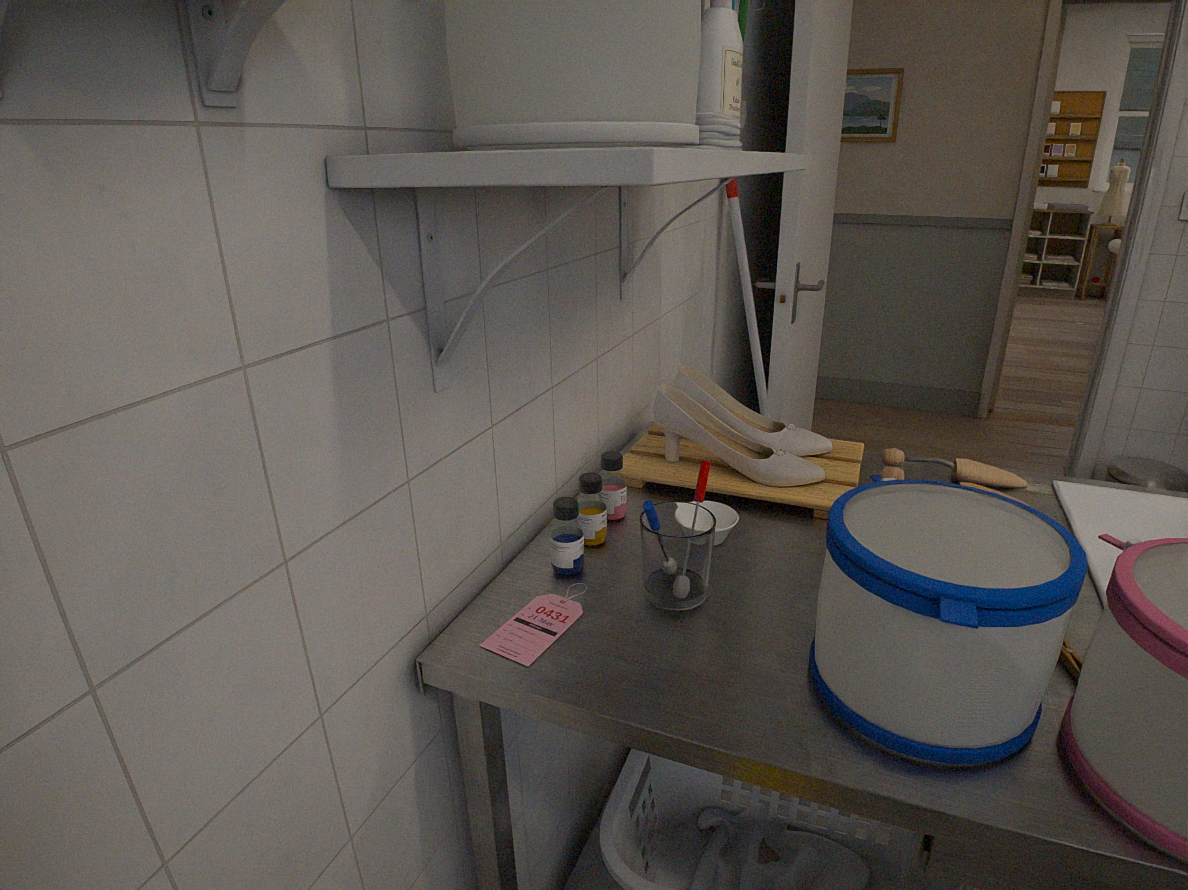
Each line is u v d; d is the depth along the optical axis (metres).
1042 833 0.472
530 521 0.886
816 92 1.649
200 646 0.447
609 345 1.058
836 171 2.384
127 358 0.377
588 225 0.927
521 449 0.836
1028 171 3.253
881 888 1.114
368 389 0.569
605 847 0.947
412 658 0.680
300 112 0.463
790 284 1.675
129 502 0.390
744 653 0.664
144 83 0.362
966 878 0.620
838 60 2.021
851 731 0.569
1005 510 0.604
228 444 0.449
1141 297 2.201
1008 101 3.194
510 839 0.813
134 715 0.408
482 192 0.683
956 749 0.525
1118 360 2.279
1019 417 3.732
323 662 0.561
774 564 0.809
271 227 0.456
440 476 0.684
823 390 4.029
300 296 0.488
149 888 0.429
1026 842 0.478
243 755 0.492
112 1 0.339
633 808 1.279
